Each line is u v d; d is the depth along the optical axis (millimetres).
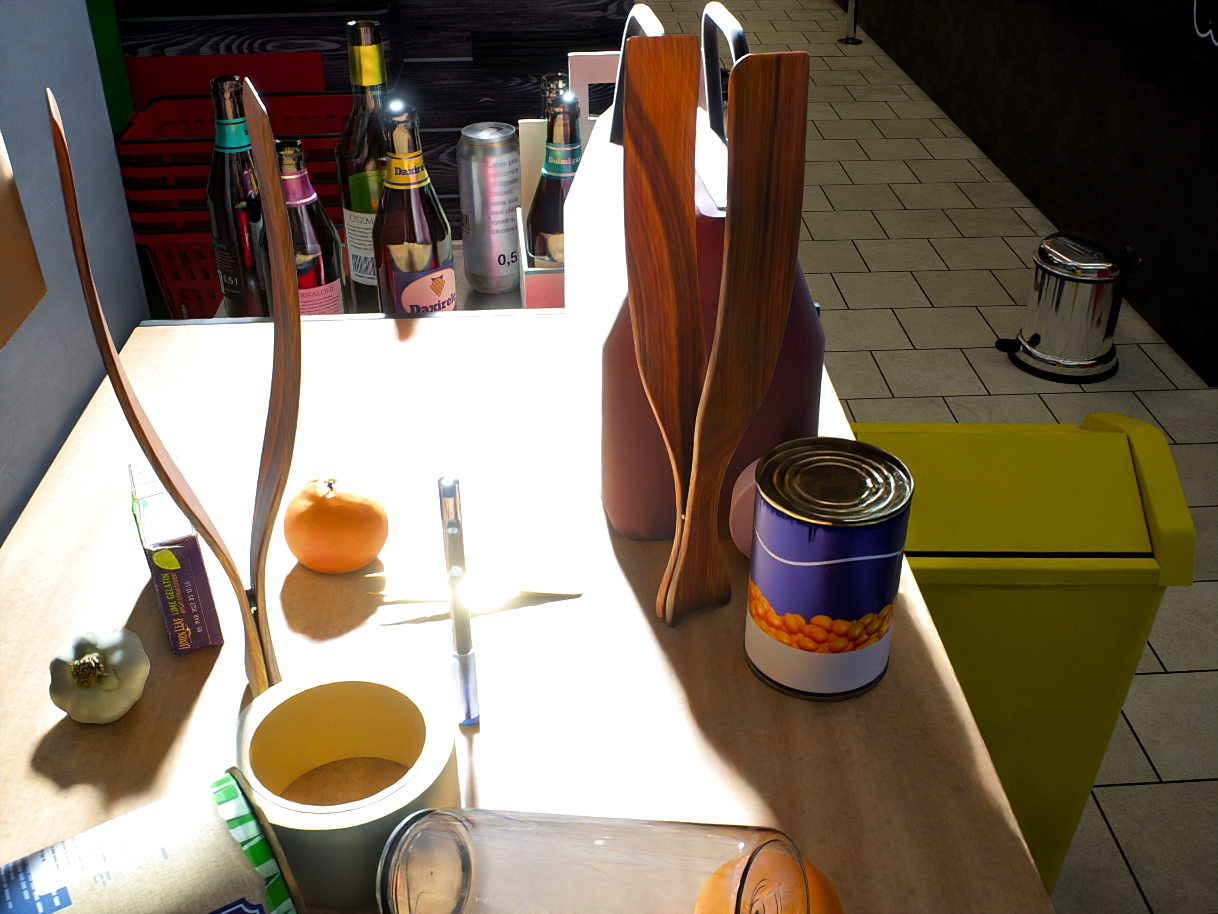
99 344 483
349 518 693
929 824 554
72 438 847
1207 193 2636
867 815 559
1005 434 1309
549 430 852
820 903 457
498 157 1225
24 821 557
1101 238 2633
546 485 793
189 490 559
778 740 600
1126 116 2997
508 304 1287
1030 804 1429
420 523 758
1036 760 1388
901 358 2786
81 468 814
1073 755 1383
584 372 798
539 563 723
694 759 590
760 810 562
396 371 927
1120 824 1638
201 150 2303
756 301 552
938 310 3000
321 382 913
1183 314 2759
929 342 2854
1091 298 2598
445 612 685
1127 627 1276
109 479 802
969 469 1289
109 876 409
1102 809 1661
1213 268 2624
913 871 532
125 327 989
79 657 604
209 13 2522
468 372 925
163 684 636
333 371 928
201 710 619
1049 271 2612
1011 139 3759
